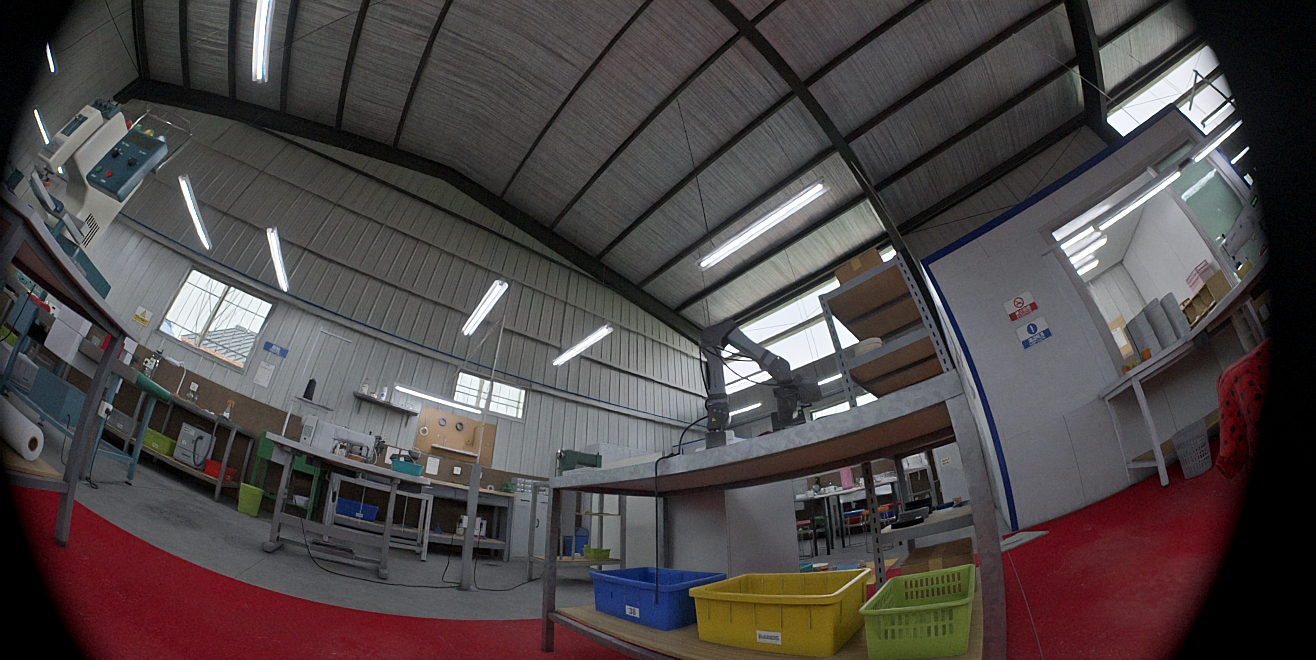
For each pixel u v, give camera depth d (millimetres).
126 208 1658
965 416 428
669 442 6895
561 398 5765
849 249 6560
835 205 5826
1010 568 863
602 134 5441
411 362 4378
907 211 5505
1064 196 1599
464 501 3746
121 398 1319
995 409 1895
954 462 3478
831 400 6099
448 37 3893
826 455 1006
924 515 979
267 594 702
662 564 1562
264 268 3271
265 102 3584
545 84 4787
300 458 2535
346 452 2968
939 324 4628
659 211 6603
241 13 2088
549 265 6846
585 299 7094
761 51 3649
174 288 2223
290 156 3906
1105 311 2336
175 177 2343
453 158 5990
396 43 3707
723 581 974
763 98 4555
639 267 7831
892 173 5010
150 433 1344
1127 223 1595
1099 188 1272
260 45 994
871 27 3261
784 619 647
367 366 3920
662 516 1700
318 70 3574
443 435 4244
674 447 6845
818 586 846
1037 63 2422
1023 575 718
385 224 4746
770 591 957
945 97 3645
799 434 688
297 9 2570
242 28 2293
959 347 2482
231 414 2392
